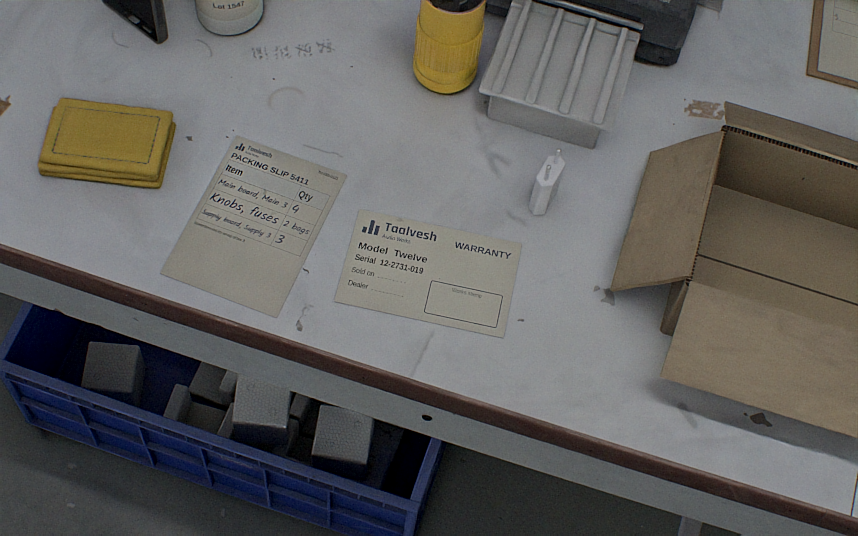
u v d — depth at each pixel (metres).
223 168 1.059
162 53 1.115
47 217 1.025
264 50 1.124
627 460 0.971
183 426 1.584
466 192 1.063
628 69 1.082
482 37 1.069
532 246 1.042
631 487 1.049
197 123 1.080
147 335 1.101
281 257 1.021
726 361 0.928
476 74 1.125
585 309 1.016
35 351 1.714
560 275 1.030
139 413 1.589
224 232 1.029
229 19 1.105
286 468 1.567
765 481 0.952
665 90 1.131
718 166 1.054
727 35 1.169
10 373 1.605
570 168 1.082
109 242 1.018
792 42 1.171
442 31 1.029
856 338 0.917
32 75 1.095
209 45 1.123
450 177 1.070
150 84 1.098
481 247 1.037
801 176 1.029
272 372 1.080
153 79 1.101
